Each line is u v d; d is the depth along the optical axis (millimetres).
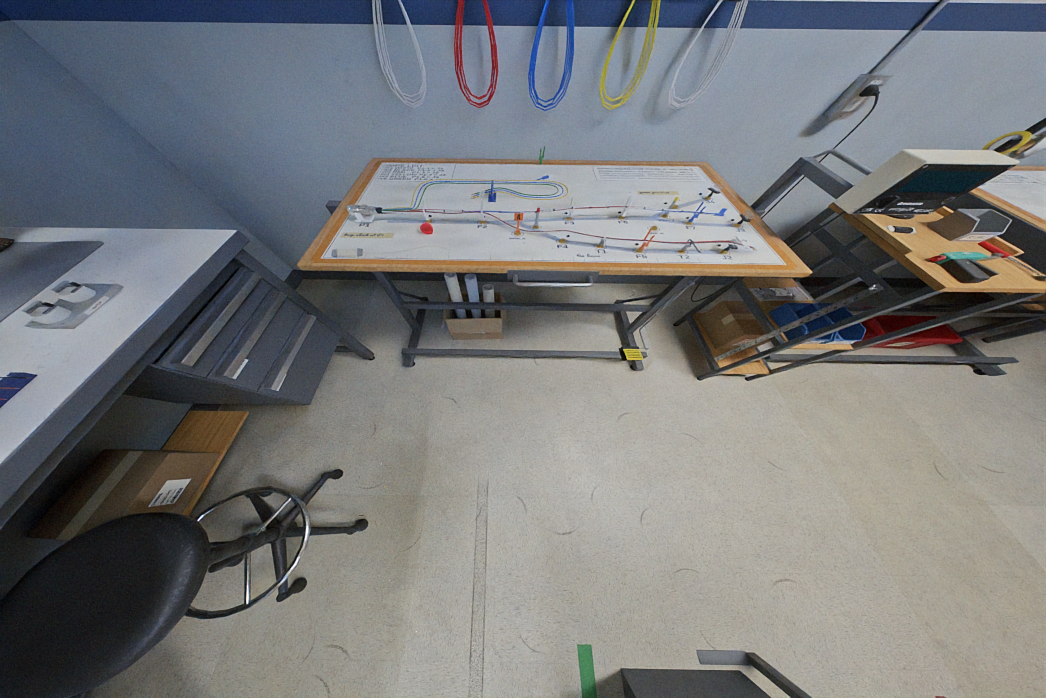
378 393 1345
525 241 643
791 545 1005
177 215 1117
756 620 890
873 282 740
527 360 1461
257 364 761
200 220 1201
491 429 1245
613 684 810
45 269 572
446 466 1153
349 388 1359
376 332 1564
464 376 1403
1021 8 691
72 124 842
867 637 869
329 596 917
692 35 743
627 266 592
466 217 701
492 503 1076
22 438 375
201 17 726
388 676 816
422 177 827
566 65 783
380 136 993
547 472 1143
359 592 923
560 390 1360
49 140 801
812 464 1167
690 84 841
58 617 482
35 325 475
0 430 381
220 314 637
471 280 1182
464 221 690
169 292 539
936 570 966
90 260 594
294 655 839
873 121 926
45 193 796
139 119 953
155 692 795
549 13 710
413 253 614
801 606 910
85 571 518
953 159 446
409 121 946
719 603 913
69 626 476
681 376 1410
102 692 794
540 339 1542
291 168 1110
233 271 704
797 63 793
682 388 1371
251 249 1446
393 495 1090
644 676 797
